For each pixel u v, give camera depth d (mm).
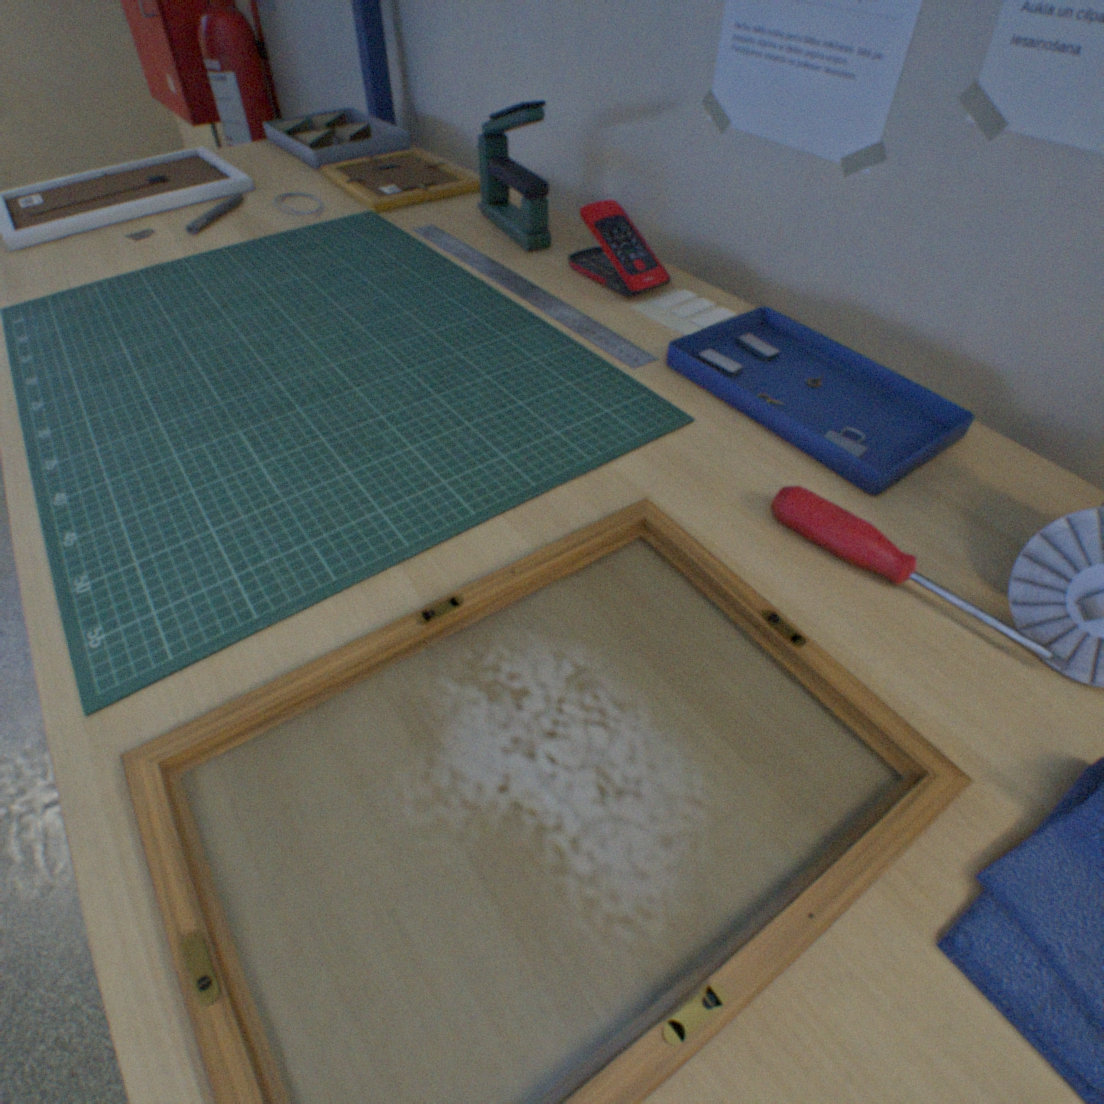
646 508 422
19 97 2602
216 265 722
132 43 2728
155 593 383
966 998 243
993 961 247
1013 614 362
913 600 386
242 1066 218
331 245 758
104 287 687
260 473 462
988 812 296
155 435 494
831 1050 232
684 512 439
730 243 739
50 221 823
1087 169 441
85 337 607
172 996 243
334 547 411
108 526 424
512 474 462
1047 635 348
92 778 305
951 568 405
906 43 499
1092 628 328
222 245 771
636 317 635
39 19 2486
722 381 521
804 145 613
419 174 926
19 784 1205
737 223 719
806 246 662
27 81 2586
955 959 250
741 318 595
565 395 532
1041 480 467
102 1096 873
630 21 709
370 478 458
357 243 761
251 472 463
